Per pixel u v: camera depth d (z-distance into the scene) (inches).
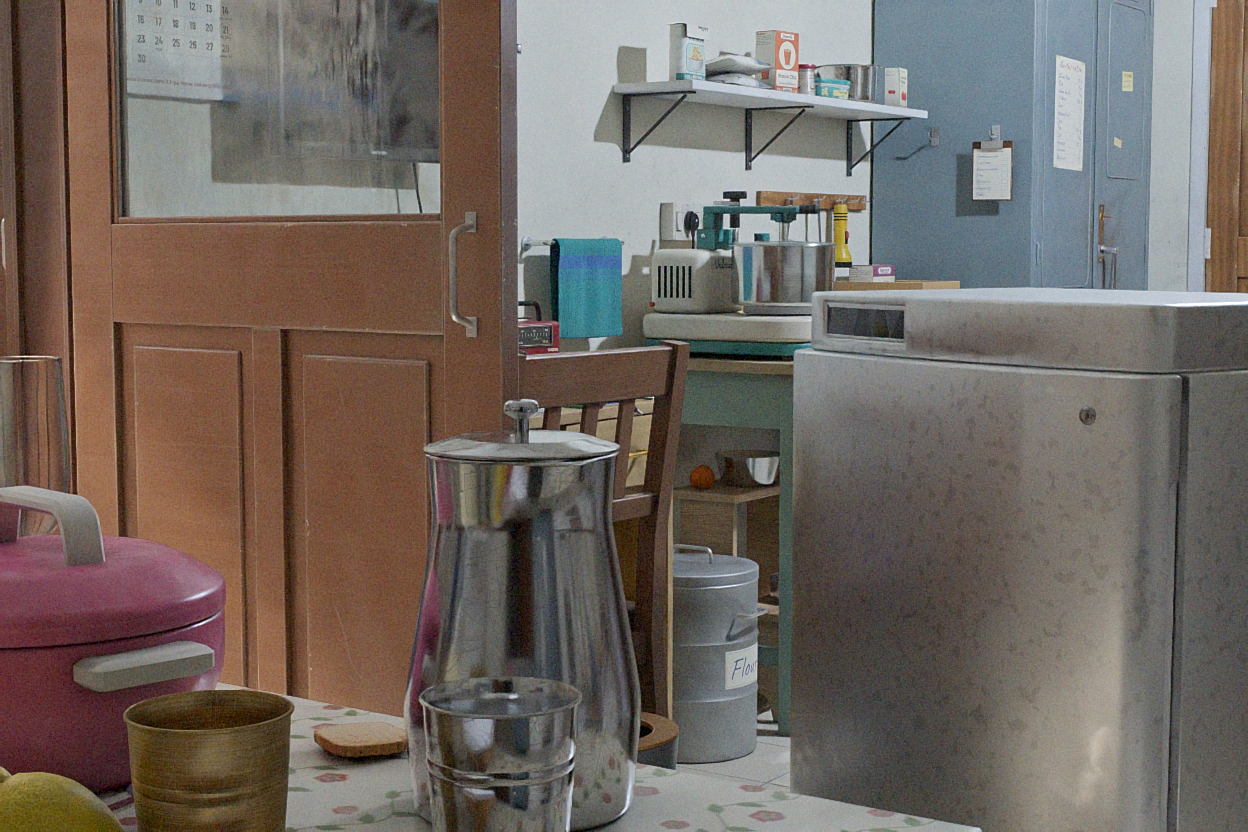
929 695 106.85
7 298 120.42
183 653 38.03
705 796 38.68
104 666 36.78
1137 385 95.31
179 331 109.29
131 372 112.19
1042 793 100.81
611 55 161.08
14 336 120.30
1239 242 218.56
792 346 154.65
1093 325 98.07
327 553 102.91
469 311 95.04
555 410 110.55
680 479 173.68
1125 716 96.95
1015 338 101.90
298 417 103.79
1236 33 216.94
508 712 33.15
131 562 39.62
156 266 109.39
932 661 106.51
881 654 110.19
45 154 117.22
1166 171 222.38
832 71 185.20
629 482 137.59
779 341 154.71
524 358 106.60
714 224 162.20
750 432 183.81
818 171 192.49
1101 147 206.94
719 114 176.06
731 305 164.03
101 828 29.88
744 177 180.40
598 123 160.01
